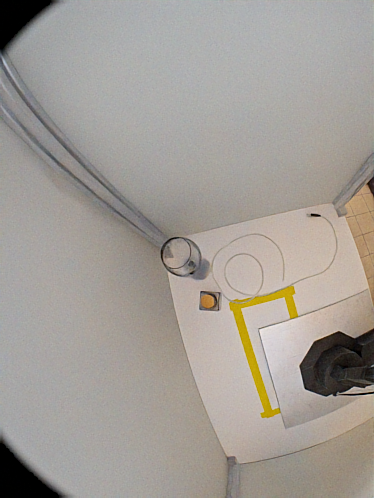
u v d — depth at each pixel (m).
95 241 0.240
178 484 0.126
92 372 0.148
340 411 0.423
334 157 0.356
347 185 0.498
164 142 0.229
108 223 0.287
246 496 0.194
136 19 0.059
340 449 0.313
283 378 0.459
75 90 0.099
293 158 0.339
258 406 0.444
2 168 0.066
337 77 0.164
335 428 0.401
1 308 0.060
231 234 0.583
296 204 0.565
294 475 0.259
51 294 0.131
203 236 0.582
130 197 0.320
